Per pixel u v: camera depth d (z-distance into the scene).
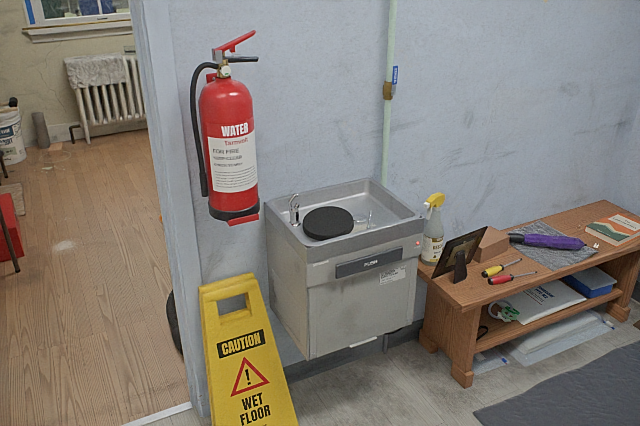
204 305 1.839
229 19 1.560
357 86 1.832
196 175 1.717
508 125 2.209
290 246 1.722
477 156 2.207
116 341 2.518
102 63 4.307
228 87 1.496
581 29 2.161
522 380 2.297
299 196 1.892
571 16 2.110
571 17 2.112
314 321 1.753
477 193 2.297
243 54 1.620
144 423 2.121
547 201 2.519
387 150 1.947
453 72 1.979
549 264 2.214
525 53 2.088
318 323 1.765
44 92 4.386
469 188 2.264
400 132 1.990
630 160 2.607
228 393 1.904
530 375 2.321
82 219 3.474
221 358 1.881
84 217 3.495
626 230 2.380
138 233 3.324
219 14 1.542
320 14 1.671
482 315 2.419
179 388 2.274
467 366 2.223
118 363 2.399
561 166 2.458
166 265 3.033
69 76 4.247
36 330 2.586
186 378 2.321
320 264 1.656
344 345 1.861
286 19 1.632
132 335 2.551
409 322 1.957
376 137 1.953
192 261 1.826
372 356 2.423
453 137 2.110
